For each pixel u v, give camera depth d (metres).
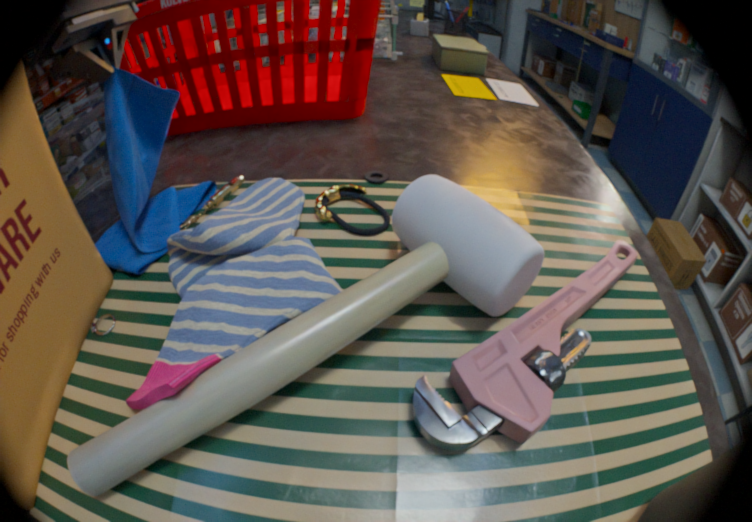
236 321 0.229
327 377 0.226
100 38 0.200
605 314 0.255
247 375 0.186
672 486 0.132
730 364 1.039
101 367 0.222
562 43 2.325
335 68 0.607
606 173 2.109
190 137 0.464
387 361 0.234
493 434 0.199
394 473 0.186
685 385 0.205
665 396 0.202
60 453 0.171
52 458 0.167
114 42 0.207
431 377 0.226
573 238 0.315
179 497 0.169
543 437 0.195
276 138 0.441
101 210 0.356
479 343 0.242
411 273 0.227
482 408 0.190
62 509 0.144
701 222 1.314
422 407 0.195
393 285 0.222
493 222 0.225
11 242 0.151
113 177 0.276
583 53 2.038
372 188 0.359
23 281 0.166
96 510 0.151
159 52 0.359
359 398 0.217
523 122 0.497
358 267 0.288
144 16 0.300
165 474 0.177
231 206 0.320
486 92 0.577
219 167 0.398
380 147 0.419
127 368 0.223
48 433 0.176
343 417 0.209
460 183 0.369
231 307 0.235
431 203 0.246
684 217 1.436
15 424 0.144
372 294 0.217
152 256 0.292
